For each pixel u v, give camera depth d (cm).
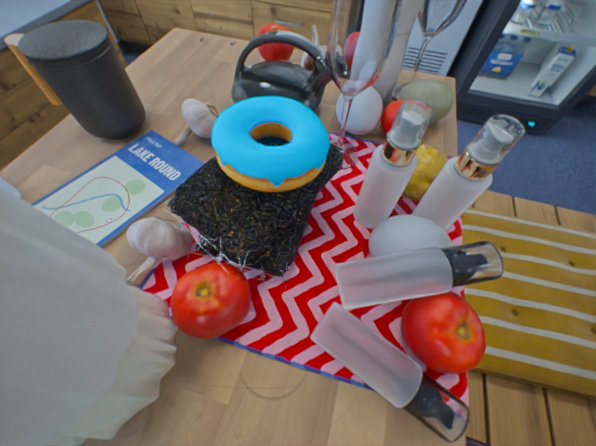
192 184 24.3
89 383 12.4
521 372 46.5
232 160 19.5
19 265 9.4
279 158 19.2
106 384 13.4
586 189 134.7
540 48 161.4
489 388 48.2
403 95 38.3
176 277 27.1
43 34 28.5
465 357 19.5
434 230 23.8
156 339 19.4
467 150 21.7
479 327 20.5
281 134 24.0
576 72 135.3
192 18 154.9
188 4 149.4
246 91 37.0
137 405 18.5
